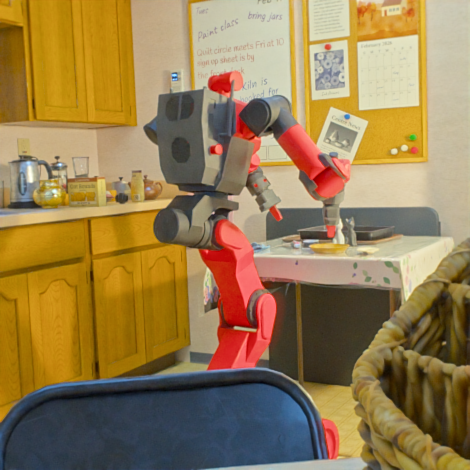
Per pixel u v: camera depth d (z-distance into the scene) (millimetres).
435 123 3280
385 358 661
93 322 3346
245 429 1006
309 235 3090
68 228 3165
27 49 3368
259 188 2933
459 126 3230
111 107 3875
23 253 2940
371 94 3392
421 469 542
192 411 1014
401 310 693
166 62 3958
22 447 954
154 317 3735
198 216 2293
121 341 3504
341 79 3461
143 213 3632
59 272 3120
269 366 3709
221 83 2444
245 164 2397
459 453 614
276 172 3695
